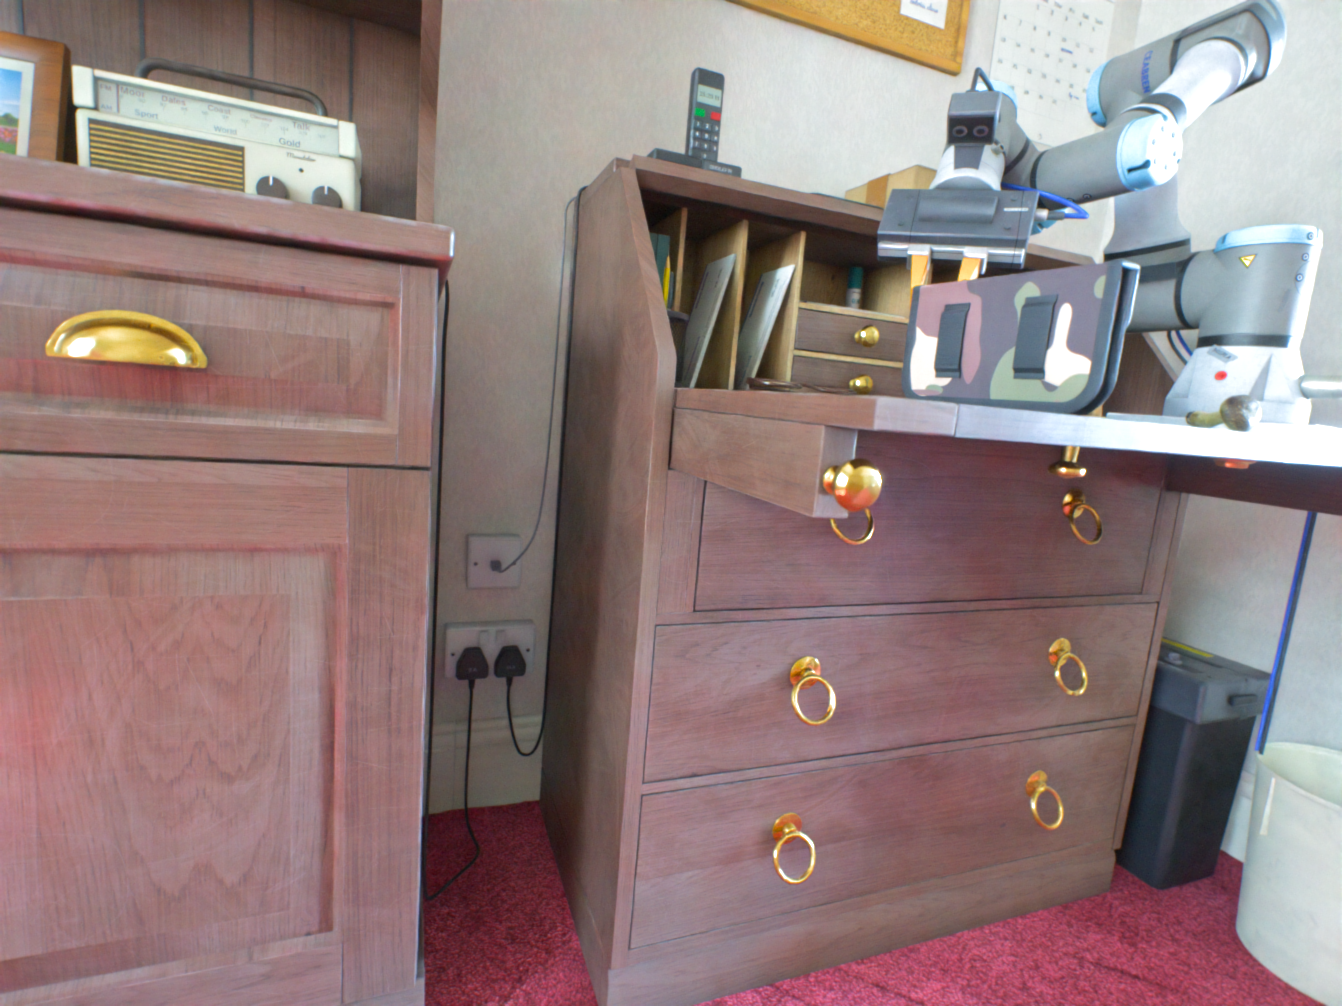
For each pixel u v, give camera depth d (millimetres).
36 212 501
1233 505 1239
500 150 1025
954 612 871
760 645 771
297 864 649
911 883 928
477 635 1101
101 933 597
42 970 589
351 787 653
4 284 505
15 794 557
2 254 500
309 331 579
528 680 1180
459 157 1006
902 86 1251
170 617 576
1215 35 677
